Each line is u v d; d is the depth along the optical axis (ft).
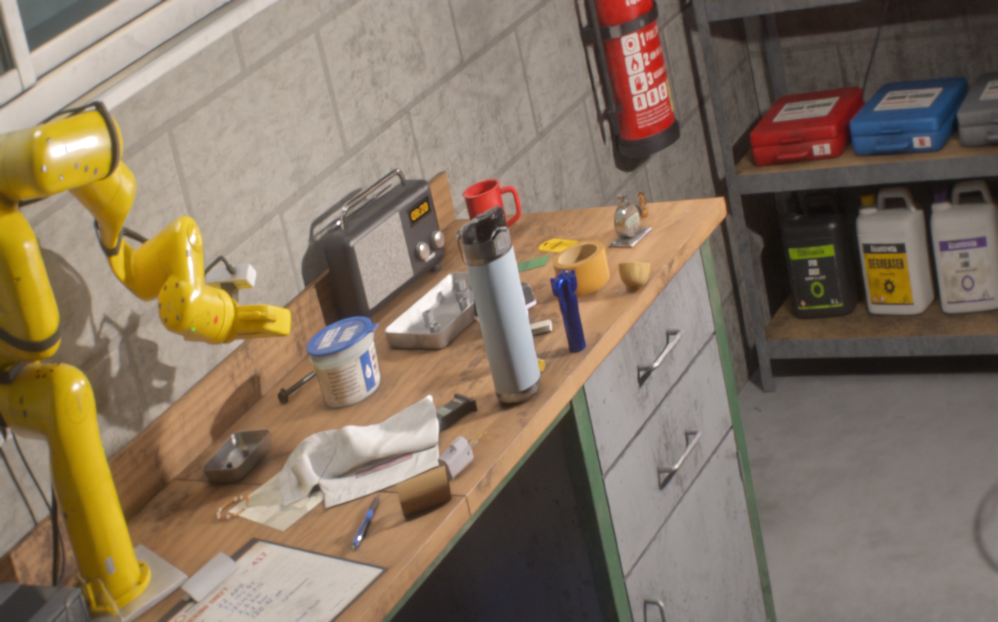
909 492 12.912
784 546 12.878
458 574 10.108
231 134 9.895
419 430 8.689
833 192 15.669
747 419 14.873
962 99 13.921
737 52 15.499
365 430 8.673
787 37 15.385
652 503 9.754
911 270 14.291
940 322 14.153
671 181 14.362
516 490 9.581
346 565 7.759
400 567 7.610
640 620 9.615
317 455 8.688
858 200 15.540
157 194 9.377
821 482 13.510
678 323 10.059
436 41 11.615
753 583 10.847
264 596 7.751
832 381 14.944
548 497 9.456
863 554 12.398
